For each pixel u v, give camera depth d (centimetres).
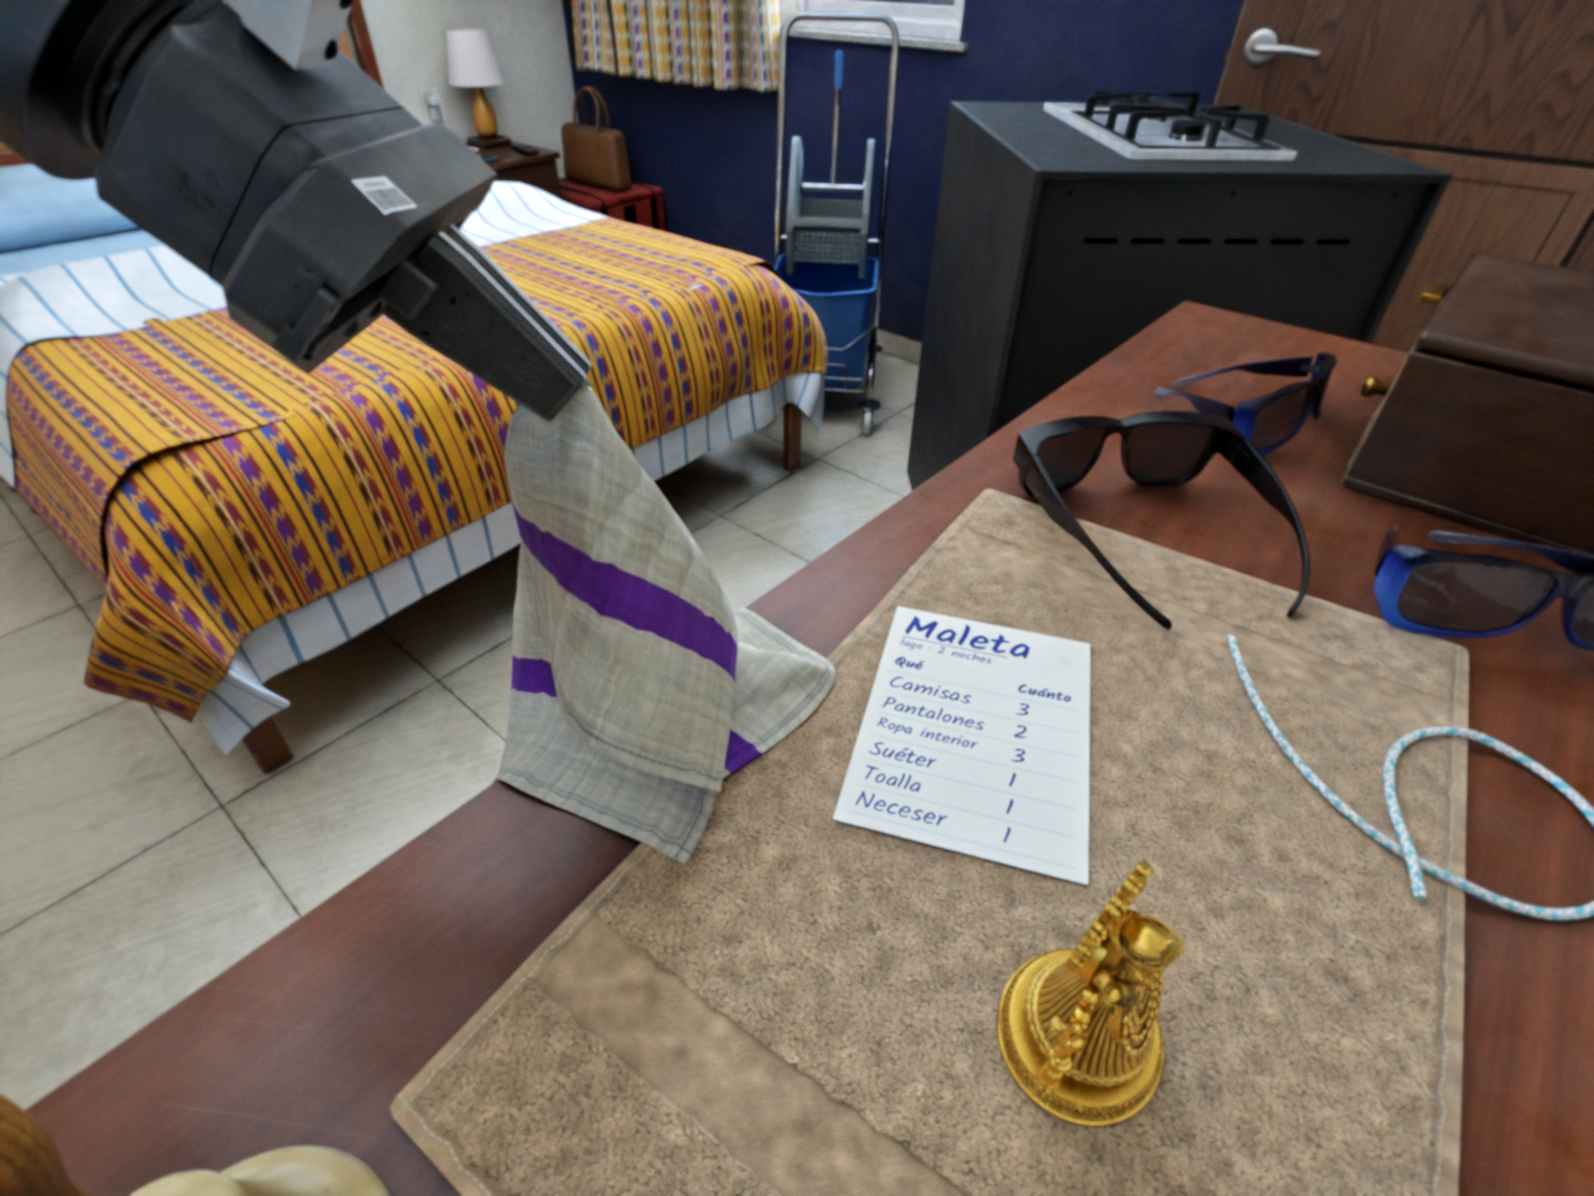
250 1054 26.9
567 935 29.8
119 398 127.1
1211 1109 25.6
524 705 39.2
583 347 156.8
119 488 113.1
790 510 208.4
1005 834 33.4
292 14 20.4
